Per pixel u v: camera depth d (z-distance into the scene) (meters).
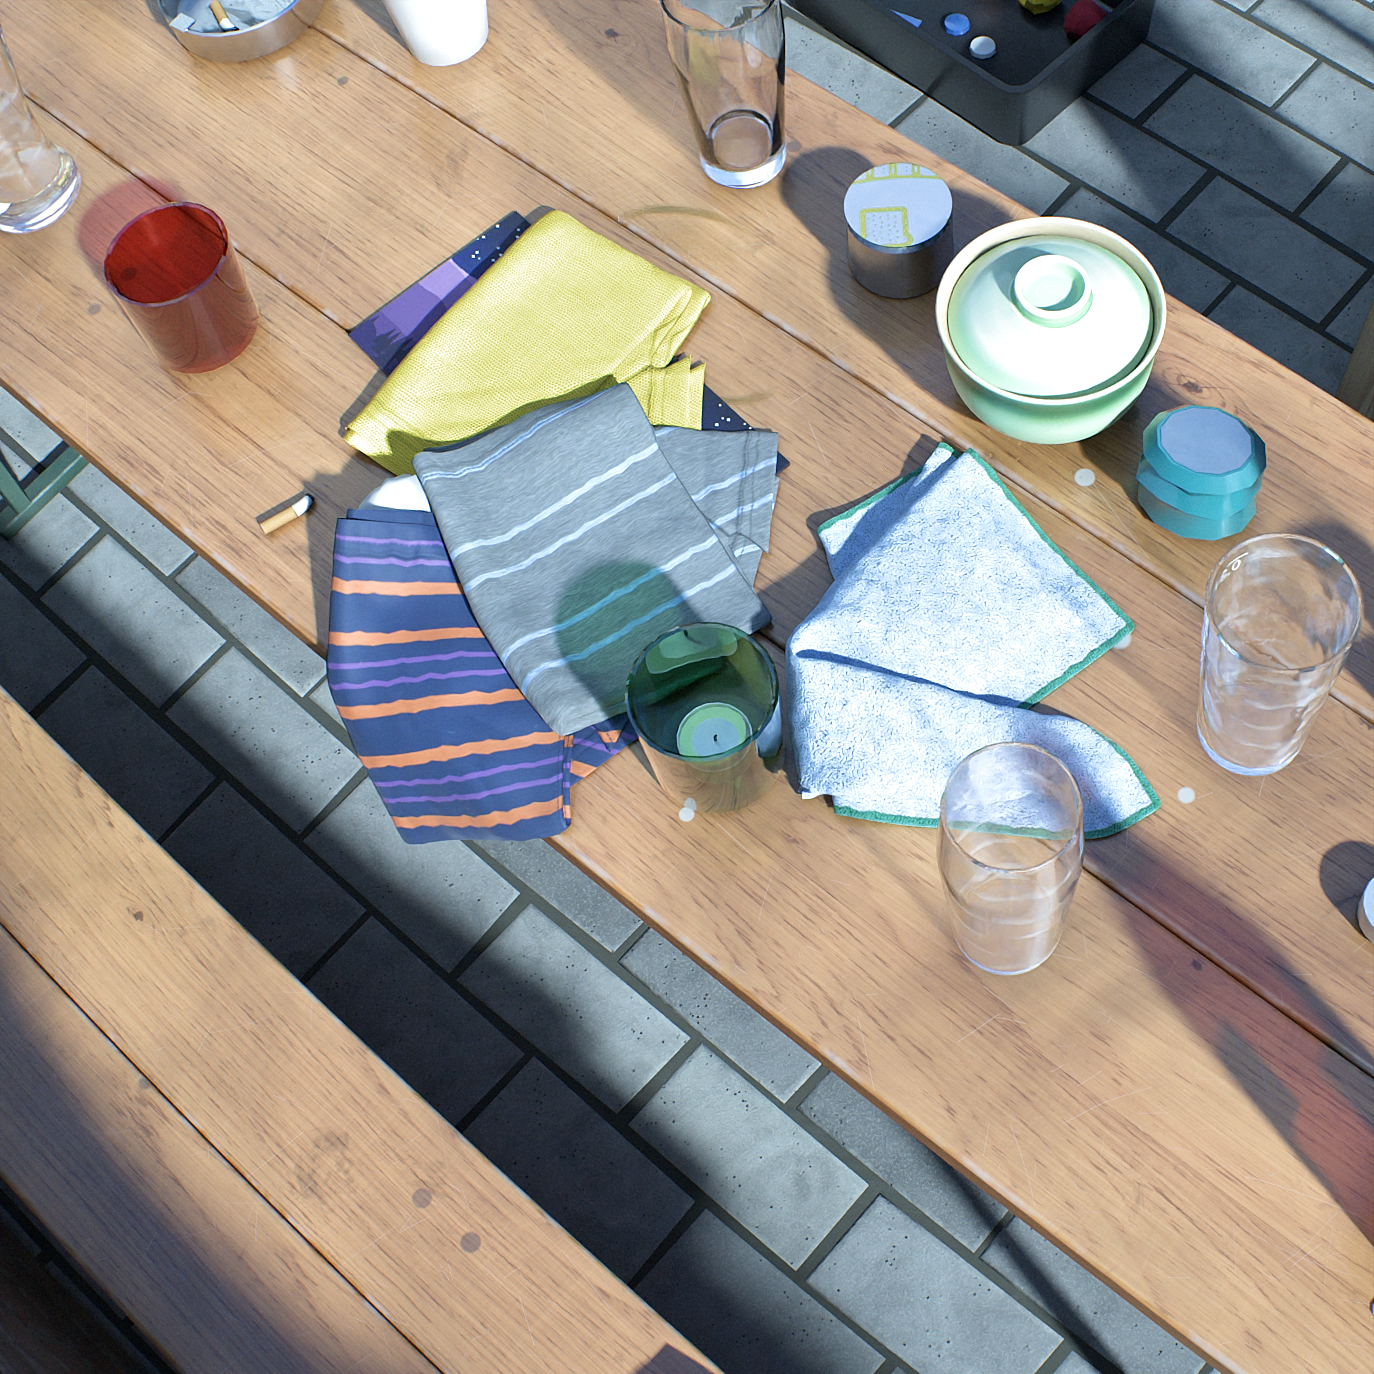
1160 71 2.250
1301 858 1.025
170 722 1.960
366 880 1.877
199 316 1.210
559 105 1.265
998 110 2.155
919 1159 1.739
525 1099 1.779
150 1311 1.241
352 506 1.144
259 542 1.137
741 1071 1.783
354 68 1.291
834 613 1.061
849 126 1.245
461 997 1.825
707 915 1.028
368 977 1.836
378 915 1.863
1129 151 2.201
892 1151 1.744
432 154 1.254
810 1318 1.686
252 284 1.218
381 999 1.826
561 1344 1.224
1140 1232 0.948
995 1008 1.000
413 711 1.075
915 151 1.234
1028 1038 0.992
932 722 1.037
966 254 1.108
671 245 1.212
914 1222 1.716
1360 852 1.024
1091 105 2.231
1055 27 2.279
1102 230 1.108
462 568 1.092
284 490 1.152
